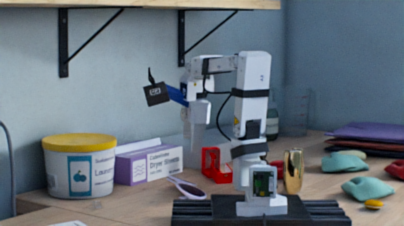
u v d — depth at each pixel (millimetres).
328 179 1536
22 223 1191
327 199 1245
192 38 1836
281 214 1128
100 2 1200
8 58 1348
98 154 1348
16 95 1373
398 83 2047
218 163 1580
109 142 1365
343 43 2137
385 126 1964
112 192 1415
